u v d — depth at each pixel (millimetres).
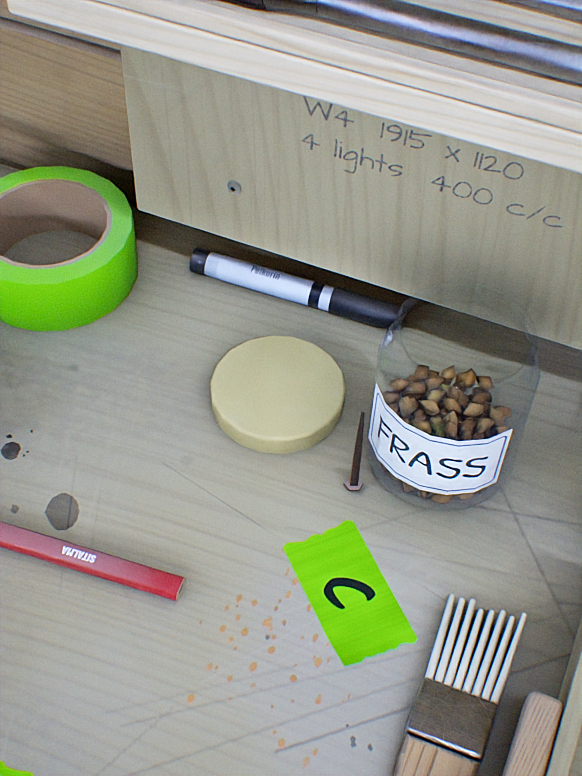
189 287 682
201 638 537
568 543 576
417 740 496
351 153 542
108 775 495
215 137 570
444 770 488
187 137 578
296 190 575
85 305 648
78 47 650
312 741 507
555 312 565
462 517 584
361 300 658
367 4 395
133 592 551
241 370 625
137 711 513
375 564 564
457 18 390
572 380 644
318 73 396
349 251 592
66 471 595
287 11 409
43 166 738
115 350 649
